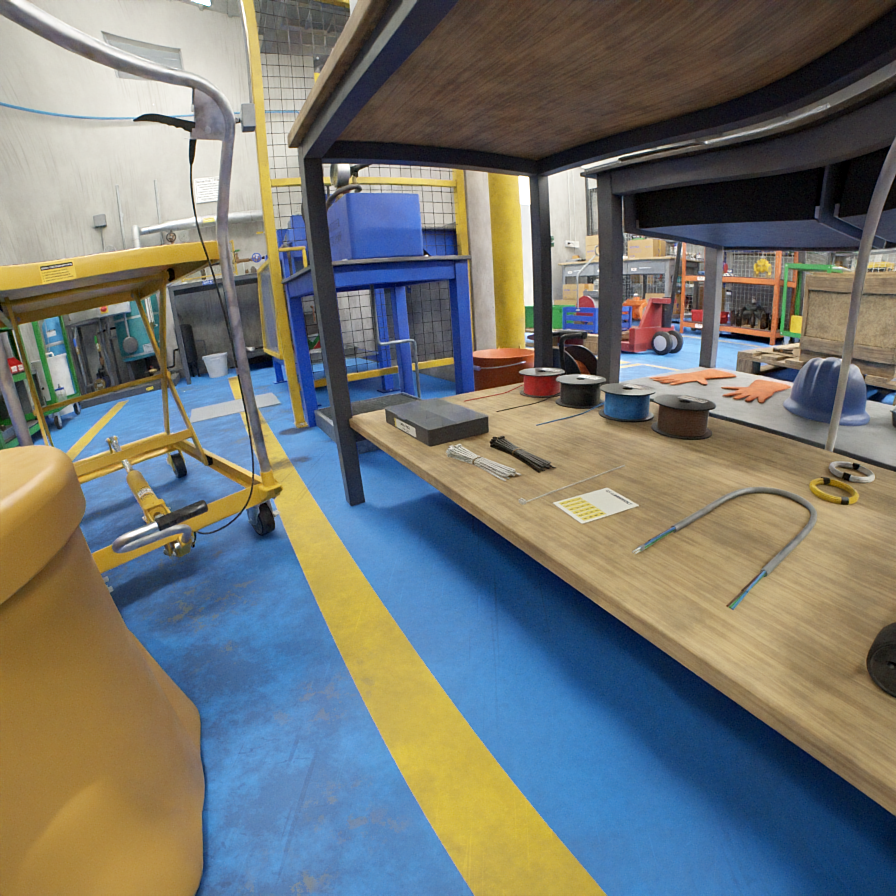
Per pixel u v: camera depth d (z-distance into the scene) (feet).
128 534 1.729
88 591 0.971
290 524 3.274
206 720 1.638
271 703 1.738
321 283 2.819
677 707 1.540
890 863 0.932
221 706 1.714
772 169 2.037
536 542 1.498
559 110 2.179
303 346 5.408
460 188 5.936
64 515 0.862
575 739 1.489
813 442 2.349
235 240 12.526
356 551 2.863
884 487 1.571
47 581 0.799
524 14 1.241
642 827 1.125
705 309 4.497
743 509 1.558
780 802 1.084
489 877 1.051
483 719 1.623
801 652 0.879
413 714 1.668
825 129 1.760
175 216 11.344
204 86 1.561
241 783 1.371
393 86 1.815
